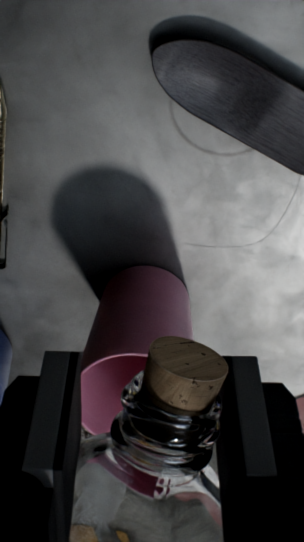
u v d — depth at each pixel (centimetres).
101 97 48.0
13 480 12.7
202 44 44.5
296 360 57.9
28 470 13.3
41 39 46.2
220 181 50.6
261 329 56.6
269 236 52.5
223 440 15.6
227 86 46.7
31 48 46.6
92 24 45.6
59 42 46.3
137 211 52.1
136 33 45.7
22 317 57.3
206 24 45.2
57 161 50.5
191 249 53.4
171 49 44.9
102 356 46.0
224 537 14.7
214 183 50.7
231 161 49.8
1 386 54.4
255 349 57.6
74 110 48.6
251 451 13.8
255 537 11.9
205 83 46.7
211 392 15.1
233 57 44.9
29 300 56.5
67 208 52.3
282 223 51.9
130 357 55.3
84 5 45.0
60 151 50.1
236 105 47.2
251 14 44.7
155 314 49.2
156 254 53.8
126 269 54.2
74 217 52.6
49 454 13.6
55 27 45.8
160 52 45.1
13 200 52.2
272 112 46.5
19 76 47.6
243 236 52.6
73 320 57.2
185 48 44.8
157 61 45.5
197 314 56.2
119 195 51.6
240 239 52.8
